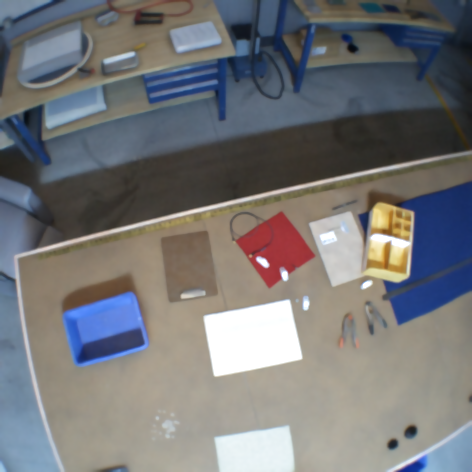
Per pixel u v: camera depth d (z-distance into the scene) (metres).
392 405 1.567
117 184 2.769
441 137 2.959
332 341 1.669
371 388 1.597
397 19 2.244
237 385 1.607
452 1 2.566
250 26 2.778
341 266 1.774
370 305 1.710
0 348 2.367
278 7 2.761
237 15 2.776
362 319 1.700
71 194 2.743
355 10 2.239
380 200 1.888
